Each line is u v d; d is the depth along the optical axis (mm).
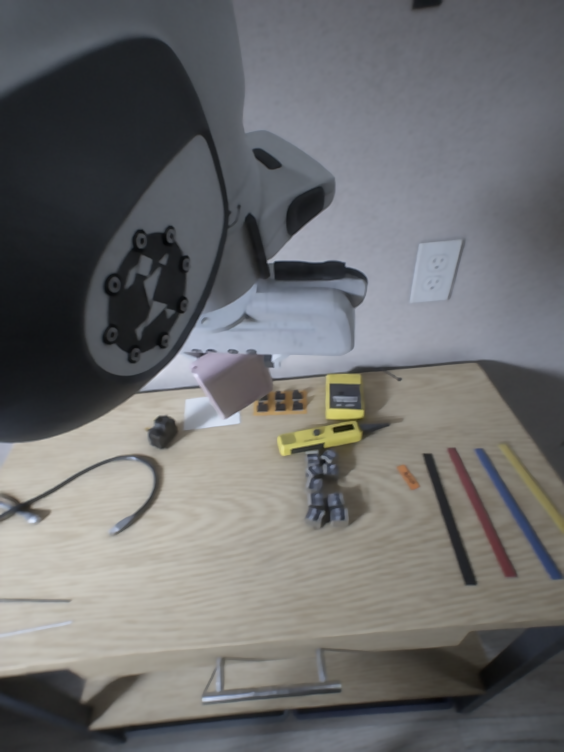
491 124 533
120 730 937
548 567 492
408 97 507
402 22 460
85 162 78
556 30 476
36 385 85
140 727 978
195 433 702
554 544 514
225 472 635
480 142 547
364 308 715
